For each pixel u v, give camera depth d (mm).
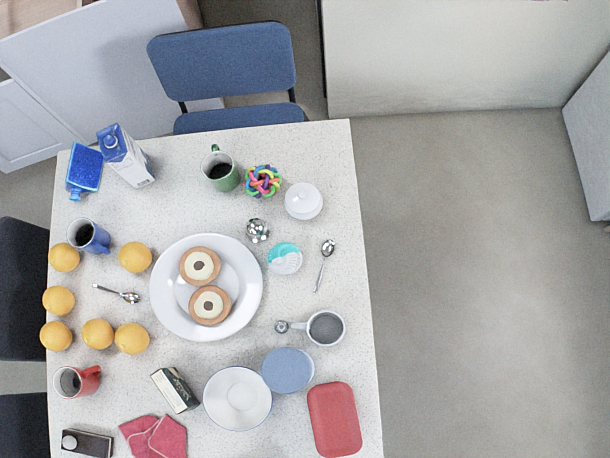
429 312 1828
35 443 1164
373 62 1671
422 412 1725
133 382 1098
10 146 1825
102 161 1255
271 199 1201
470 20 1439
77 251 1168
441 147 2012
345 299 1121
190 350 1111
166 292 1135
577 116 1839
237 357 1100
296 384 911
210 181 1138
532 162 1967
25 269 1255
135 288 1161
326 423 987
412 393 1748
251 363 1094
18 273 1226
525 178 1949
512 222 1901
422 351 1789
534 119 2022
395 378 1768
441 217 1928
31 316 1247
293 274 1146
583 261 1834
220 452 1041
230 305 1111
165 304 1125
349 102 1949
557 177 1940
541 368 1732
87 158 1216
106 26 1378
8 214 2070
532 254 1859
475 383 1739
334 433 979
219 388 1059
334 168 1212
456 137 2020
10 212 2072
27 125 1733
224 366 1096
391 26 1469
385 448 1697
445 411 1719
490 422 1692
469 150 2000
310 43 2201
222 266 1156
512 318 1796
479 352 1771
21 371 1862
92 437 1025
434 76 1775
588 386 1694
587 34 1486
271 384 914
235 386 1074
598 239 1854
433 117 2053
